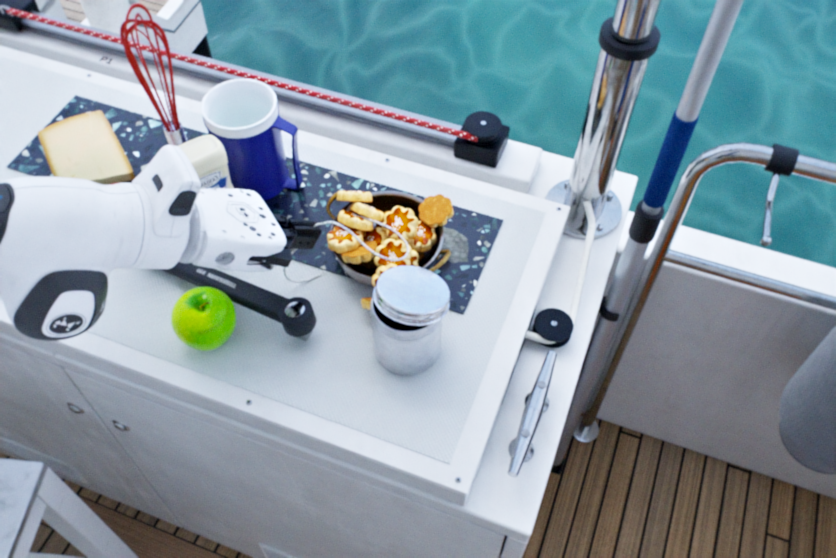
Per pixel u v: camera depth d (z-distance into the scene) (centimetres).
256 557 152.8
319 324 98.1
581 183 107.5
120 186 77.1
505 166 116.5
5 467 103.9
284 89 123.2
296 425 90.1
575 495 172.1
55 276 73.2
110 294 100.6
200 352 95.6
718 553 164.8
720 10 72.4
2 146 116.4
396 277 88.8
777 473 171.6
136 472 134.2
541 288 102.5
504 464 92.0
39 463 104.3
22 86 124.4
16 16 131.8
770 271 131.4
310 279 101.9
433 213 101.2
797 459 127.8
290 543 132.8
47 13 280.2
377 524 105.3
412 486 89.8
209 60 127.3
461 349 96.0
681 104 82.4
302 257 104.0
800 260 132.9
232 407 91.6
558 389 97.9
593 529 167.6
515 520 88.1
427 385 93.1
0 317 98.6
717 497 171.9
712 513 169.8
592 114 98.2
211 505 132.6
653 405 168.8
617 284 108.2
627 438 180.1
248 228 84.7
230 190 88.9
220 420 95.7
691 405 163.3
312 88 123.4
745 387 151.5
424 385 93.1
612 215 113.8
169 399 97.0
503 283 102.0
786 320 132.5
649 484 173.6
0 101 122.3
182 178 75.4
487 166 116.5
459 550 100.7
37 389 116.0
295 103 124.2
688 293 136.4
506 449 93.1
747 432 163.4
